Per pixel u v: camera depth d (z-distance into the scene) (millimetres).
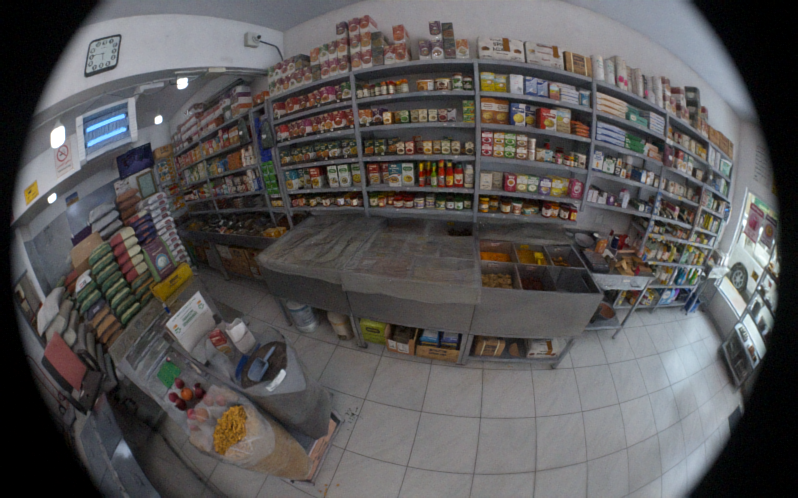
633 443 515
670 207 1024
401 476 927
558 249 1563
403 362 1775
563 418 1036
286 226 2404
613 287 1255
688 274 1131
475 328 1419
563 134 1187
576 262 1416
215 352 991
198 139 2111
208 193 2598
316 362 1792
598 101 948
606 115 962
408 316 1530
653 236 1175
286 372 828
